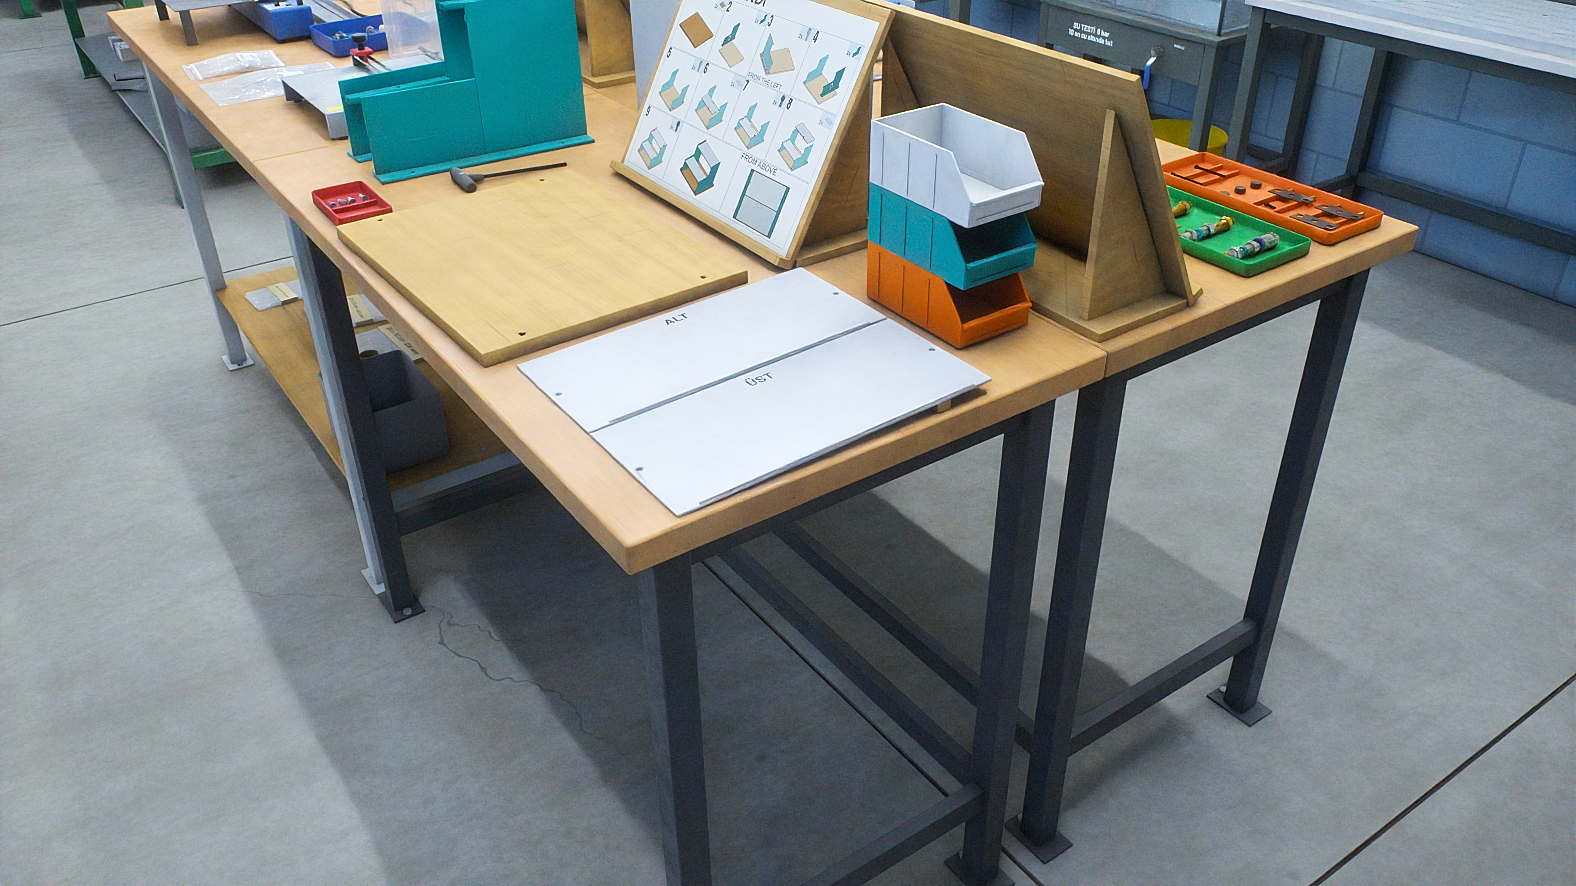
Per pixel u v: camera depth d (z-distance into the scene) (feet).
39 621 7.627
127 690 7.106
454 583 7.910
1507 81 10.995
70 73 17.971
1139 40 12.009
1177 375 10.129
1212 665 6.410
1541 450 9.129
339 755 6.668
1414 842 6.121
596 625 7.553
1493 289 11.456
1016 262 4.413
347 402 6.842
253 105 7.006
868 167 5.478
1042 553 8.125
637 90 6.805
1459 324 10.861
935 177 4.243
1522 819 6.236
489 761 6.623
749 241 5.133
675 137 5.701
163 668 7.259
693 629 3.937
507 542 8.275
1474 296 11.334
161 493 8.800
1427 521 8.391
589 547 8.221
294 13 8.088
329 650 7.381
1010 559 4.866
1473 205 11.477
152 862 6.080
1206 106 11.618
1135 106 4.065
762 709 6.935
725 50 5.502
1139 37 11.998
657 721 4.143
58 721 6.901
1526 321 10.900
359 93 6.070
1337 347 5.632
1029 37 15.542
